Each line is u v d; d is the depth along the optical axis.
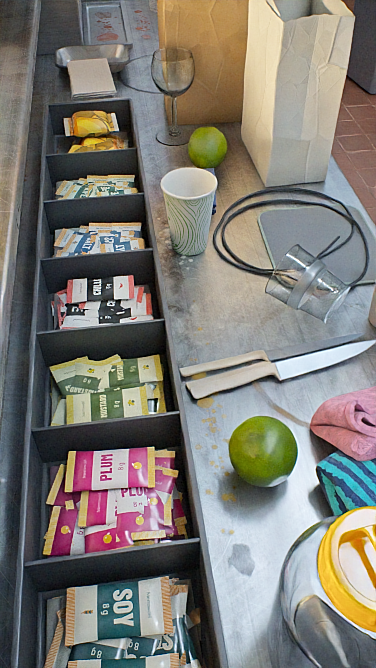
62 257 0.773
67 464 0.589
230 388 0.698
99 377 0.677
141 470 0.581
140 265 0.800
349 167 2.753
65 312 0.755
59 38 1.395
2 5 1.218
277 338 0.761
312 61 0.871
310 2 0.975
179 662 0.471
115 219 0.902
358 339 0.759
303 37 0.840
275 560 0.560
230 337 0.763
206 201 0.809
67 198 0.932
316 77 0.888
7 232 0.674
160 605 0.493
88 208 0.881
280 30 0.828
